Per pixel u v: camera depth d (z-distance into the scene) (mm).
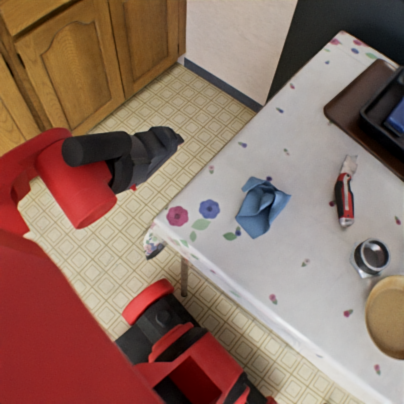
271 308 543
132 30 1259
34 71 1000
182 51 1659
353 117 722
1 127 1036
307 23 1039
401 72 759
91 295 1245
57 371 53
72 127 1341
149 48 1417
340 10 930
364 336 527
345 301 553
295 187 643
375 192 649
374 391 488
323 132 706
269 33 1272
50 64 1046
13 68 949
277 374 1157
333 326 533
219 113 1651
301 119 717
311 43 1085
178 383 549
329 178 656
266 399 961
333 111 725
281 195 621
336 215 622
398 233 613
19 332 54
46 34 946
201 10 1411
